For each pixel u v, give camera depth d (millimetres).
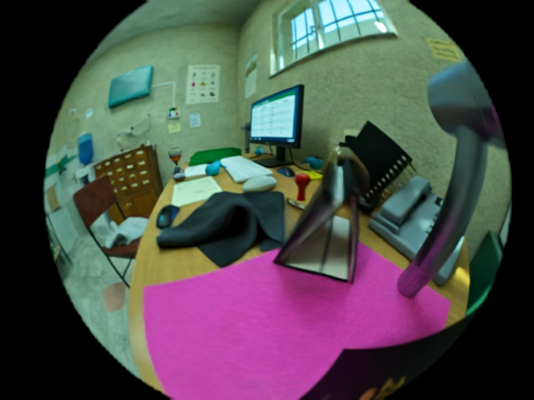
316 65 485
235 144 1790
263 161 714
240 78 1317
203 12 483
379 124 367
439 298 57
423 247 83
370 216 263
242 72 1234
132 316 53
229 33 1001
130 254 381
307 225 135
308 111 638
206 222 219
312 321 94
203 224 217
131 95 715
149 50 564
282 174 537
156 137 1203
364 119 411
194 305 100
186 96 1207
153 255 152
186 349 51
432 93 50
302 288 131
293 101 461
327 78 472
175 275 133
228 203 205
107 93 480
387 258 155
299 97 433
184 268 146
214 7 452
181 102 1209
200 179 485
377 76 294
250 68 1039
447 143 178
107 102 550
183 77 1069
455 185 50
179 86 1100
